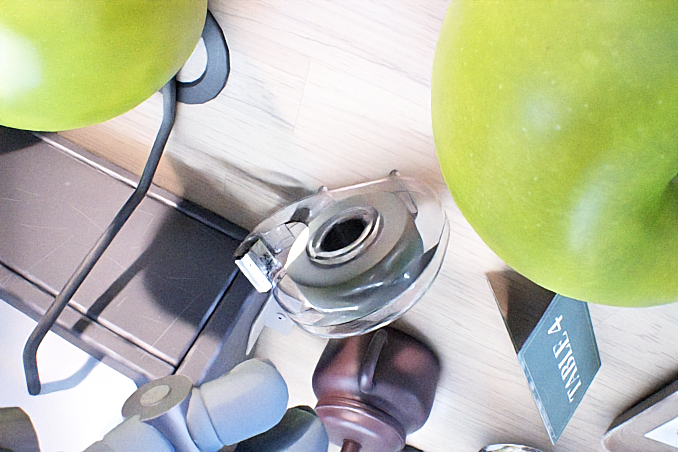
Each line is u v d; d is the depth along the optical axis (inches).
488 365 11.13
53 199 10.00
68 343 8.94
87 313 8.69
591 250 3.04
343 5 6.35
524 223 3.22
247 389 3.73
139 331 8.73
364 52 6.76
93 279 9.12
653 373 9.09
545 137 2.78
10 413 2.31
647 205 2.82
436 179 7.90
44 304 8.52
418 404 10.61
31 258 9.01
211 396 3.70
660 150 2.47
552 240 3.13
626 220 2.85
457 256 8.97
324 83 7.41
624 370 9.38
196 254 10.10
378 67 6.85
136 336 8.65
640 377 9.34
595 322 8.74
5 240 9.08
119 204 10.38
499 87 2.98
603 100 2.47
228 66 7.80
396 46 6.51
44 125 5.20
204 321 9.24
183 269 9.80
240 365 3.97
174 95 8.56
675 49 2.22
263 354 15.54
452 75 3.53
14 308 9.04
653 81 2.31
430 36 6.21
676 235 3.02
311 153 8.56
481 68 3.12
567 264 3.23
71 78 4.70
